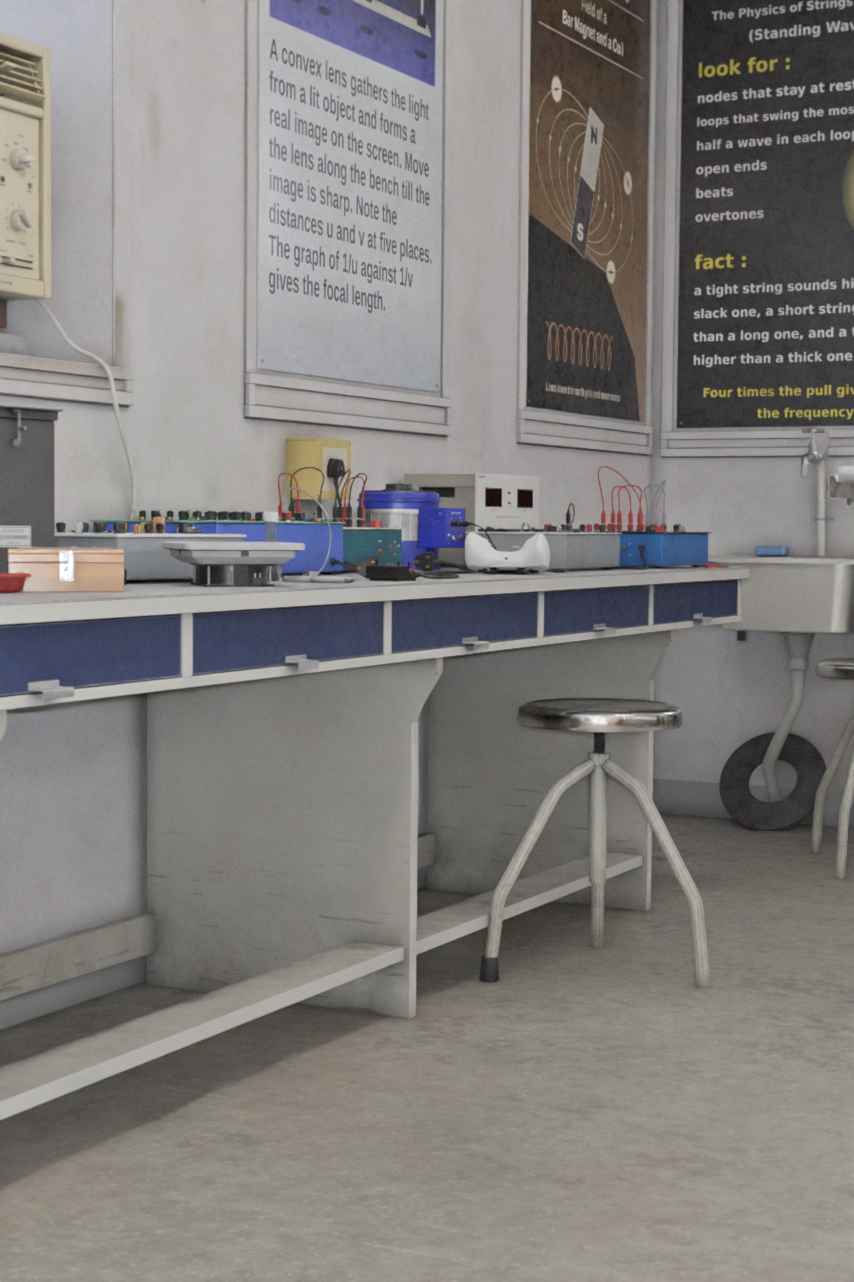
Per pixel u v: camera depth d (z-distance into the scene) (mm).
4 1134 2764
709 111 5731
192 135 3738
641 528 4550
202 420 3799
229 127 3847
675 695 5864
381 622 3193
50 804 3431
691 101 5753
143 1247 2338
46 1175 2592
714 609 4588
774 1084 3044
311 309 4129
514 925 4235
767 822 5593
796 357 5652
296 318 4078
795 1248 2353
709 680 5815
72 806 3485
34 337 3616
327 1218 2441
